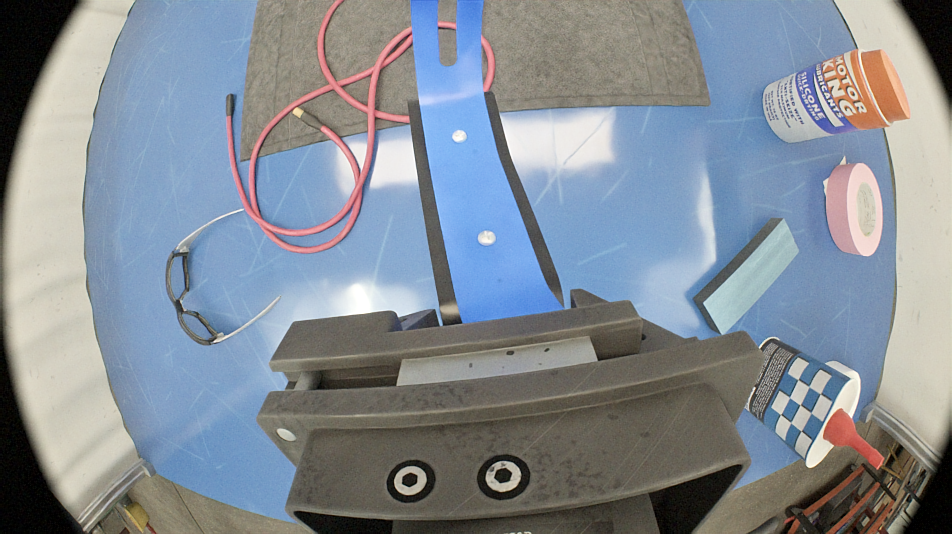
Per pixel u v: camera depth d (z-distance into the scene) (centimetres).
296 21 34.6
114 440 40.4
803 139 31.4
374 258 38.7
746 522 123.0
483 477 5.2
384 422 6.2
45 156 17.7
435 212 16.4
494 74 35.3
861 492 125.6
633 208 37.1
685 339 9.8
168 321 41.2
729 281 35.2
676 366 6.0
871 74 13.3
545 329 7.5
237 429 43.0
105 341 43.2
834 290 37.2
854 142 33.7
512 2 33.9
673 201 36.8
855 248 31.7
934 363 16.6
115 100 36.4
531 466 5.3
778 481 119.3
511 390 6.3
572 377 6.3
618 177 36.7
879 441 117.6
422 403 6.3
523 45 34.7
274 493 44.4
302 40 35.0
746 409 38.0
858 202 34.6
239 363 41.3
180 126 37.2
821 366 27.4
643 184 36.7
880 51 9.8
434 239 15.6
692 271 37.7
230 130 36.5
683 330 38.7
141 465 44.4
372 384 8.2
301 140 36.8
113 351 43.3
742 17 32.7
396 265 38.7
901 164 29.6
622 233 37.5
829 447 23.2
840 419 21.4
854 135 33.5
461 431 6.1
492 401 6.1
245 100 36.2
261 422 6.4
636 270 37.9
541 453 5.4
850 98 18.5
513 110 35.8
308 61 35.4
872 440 117.1
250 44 35.1
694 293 38.0
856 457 118.6
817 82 22.9
